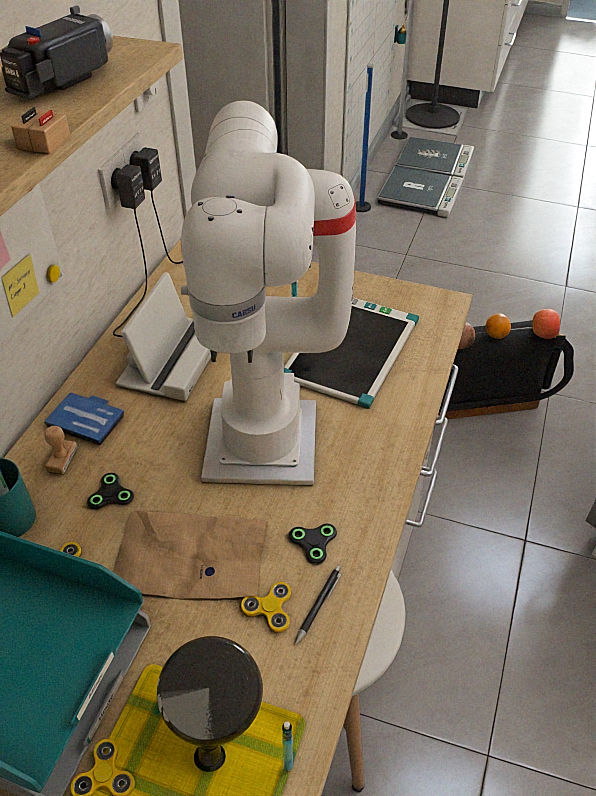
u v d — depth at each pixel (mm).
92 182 1350
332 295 994
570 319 2653
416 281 2806
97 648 937
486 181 3322
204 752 880
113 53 1021
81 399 1318
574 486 2133
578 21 4770
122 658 996
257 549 1105
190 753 910
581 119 3765
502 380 2221
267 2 2409
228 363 1405
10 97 924
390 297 1544
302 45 2457
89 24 923
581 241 2995
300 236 690
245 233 680
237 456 1216
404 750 1625
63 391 1354
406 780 1581
